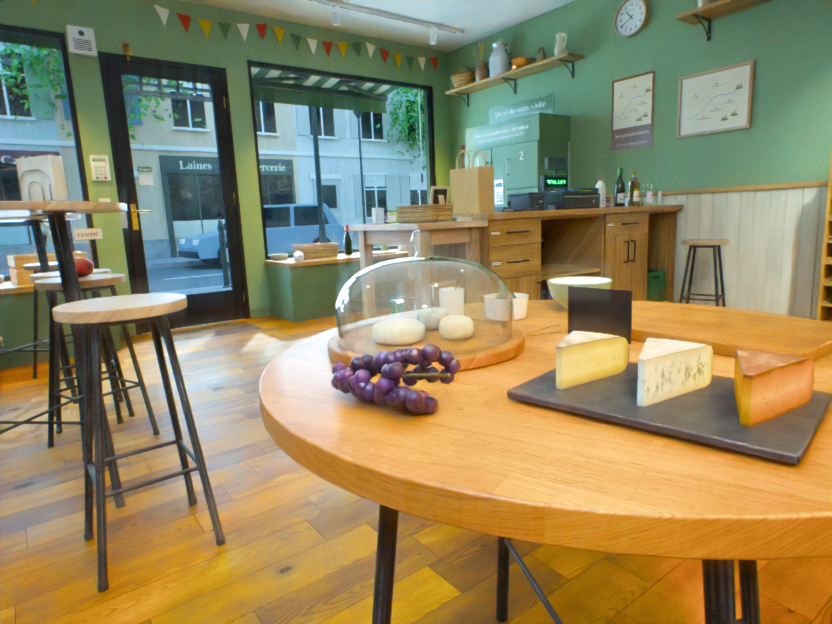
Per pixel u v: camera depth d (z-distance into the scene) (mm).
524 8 5132
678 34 4306
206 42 4793
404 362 567
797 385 493
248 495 1859
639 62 4585
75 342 2010
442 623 1242
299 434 515
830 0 3536
